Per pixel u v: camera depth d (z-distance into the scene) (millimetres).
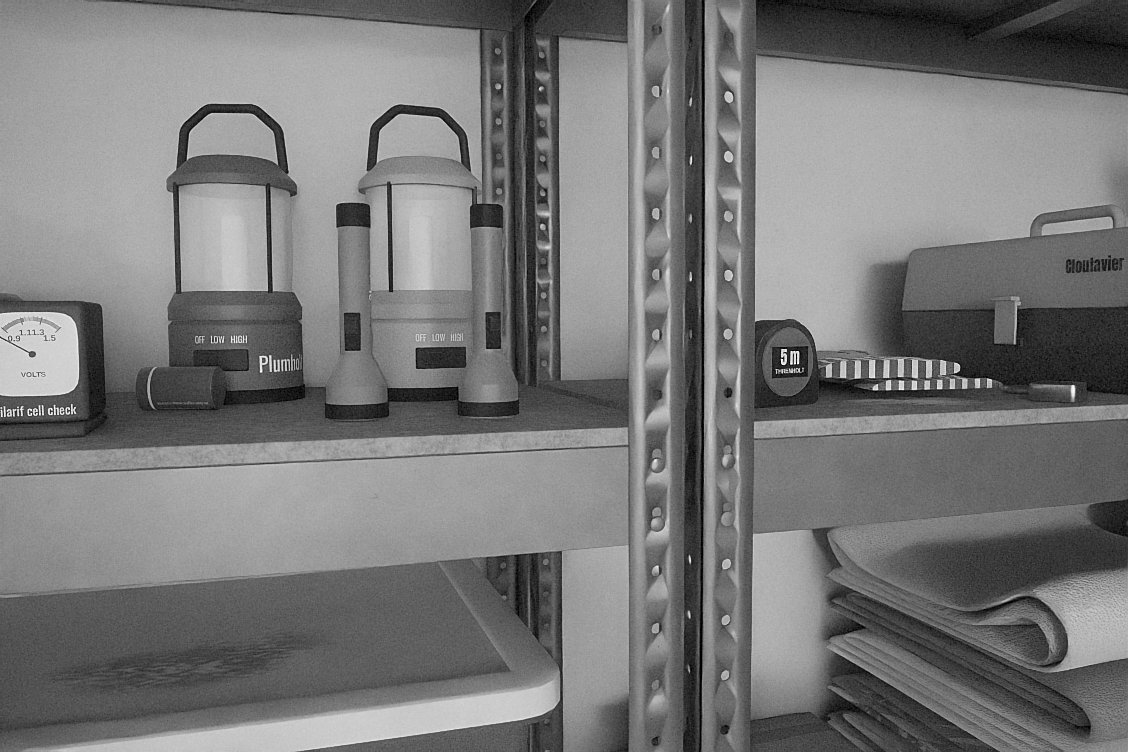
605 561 1045
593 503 558
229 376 728
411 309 740
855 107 1106
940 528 1081
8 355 519
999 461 650
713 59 561
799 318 1101
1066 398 699
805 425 601
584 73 1002
